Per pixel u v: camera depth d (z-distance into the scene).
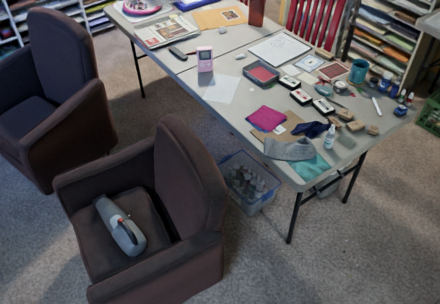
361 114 1.718
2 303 1.892
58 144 2.028
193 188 1.502
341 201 2.283
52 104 2.491
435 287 1.906
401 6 2.609
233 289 1.929
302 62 2.003
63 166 2.149
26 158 1.884
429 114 2.604
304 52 2.061
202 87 1.877
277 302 1.880
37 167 2.007
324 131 1.648
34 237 2.154
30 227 2.199
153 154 1.856
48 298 1.911
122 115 2.851
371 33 2.918
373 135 1.625
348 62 3.261
